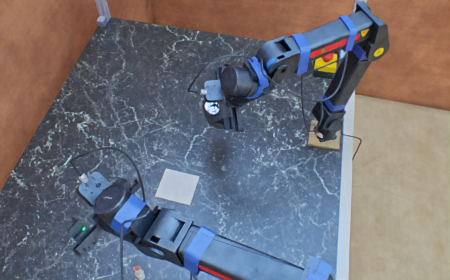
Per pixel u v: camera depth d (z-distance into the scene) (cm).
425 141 230.9
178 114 132.2
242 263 60.0
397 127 236.4
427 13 197.6
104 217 65.4
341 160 122.5
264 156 123.2
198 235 63.4
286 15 217.3
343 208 113.8
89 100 135.4
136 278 102.1
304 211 112.9
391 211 205.9
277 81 89.5
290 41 88.1
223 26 233.1
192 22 236.1
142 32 155.0
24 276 102.1
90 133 127.6
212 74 142.6
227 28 233.5
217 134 127.8
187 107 133.9
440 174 218.5
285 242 107.7
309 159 122.7
